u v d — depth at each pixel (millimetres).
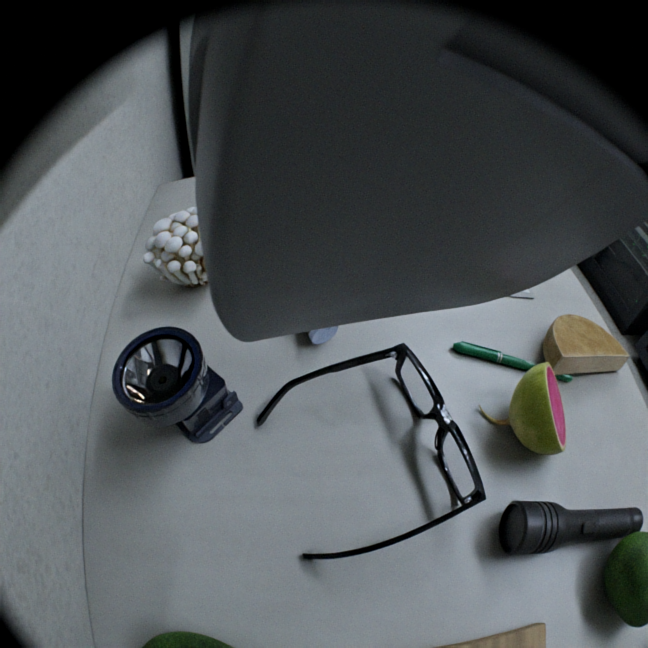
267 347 352
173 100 514
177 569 245
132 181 398
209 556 254
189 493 277
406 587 253
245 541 263
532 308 412
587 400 351
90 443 287
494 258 59
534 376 282
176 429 303
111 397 313
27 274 193
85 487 266
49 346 235
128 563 240
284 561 258
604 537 252
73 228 260
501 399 342
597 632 224
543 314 409
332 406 326
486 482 300
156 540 254
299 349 353
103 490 268
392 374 347
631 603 198
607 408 348
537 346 381
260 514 275
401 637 232
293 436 310
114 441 291
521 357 371
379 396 334
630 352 1616
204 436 299
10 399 176
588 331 361
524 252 59
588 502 292
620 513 256
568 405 345
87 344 308
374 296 63
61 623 167
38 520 187
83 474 274
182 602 232
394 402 332
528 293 421
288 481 290
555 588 251
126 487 272
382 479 296
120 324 357
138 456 287
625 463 314
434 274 59
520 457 313
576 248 61
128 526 256
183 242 342
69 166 224
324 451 305
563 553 267
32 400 206
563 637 226
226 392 301
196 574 245
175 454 292
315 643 227
